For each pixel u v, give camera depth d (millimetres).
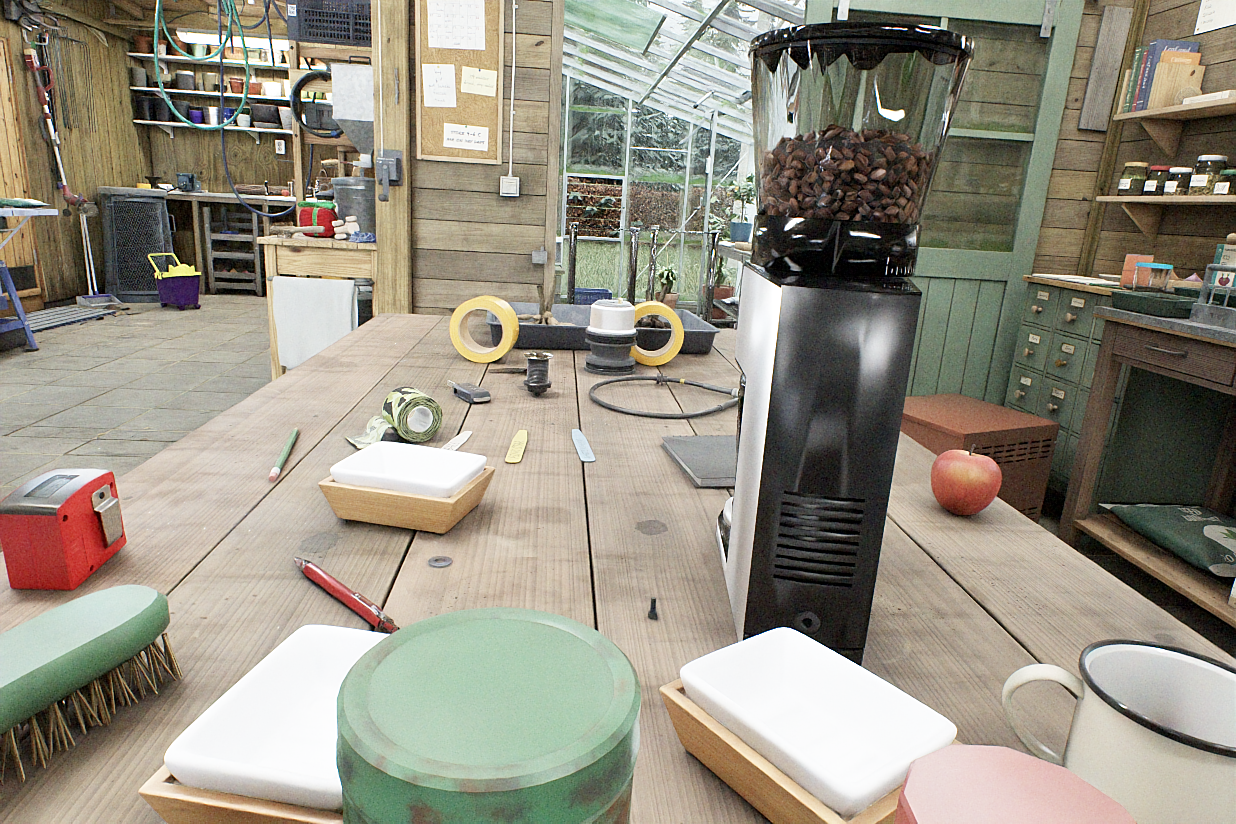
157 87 7224
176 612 523
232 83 7250
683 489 809
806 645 442
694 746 406
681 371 1391
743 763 369
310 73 3557
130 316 6110
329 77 3591
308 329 3208
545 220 3184
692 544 678
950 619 578
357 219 3500
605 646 249
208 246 7389
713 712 392
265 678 386
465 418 1034
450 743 202
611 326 1303
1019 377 3173
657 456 910
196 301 6609
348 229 3329
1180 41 2805
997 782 248
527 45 2989
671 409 1125
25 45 5811
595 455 900
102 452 3119
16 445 3138
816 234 501
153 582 561
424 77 2981
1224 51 2722
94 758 389
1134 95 2920
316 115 3758
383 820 196
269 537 642
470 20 2940
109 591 447
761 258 536
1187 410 2620
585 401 1140
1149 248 3033
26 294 5930
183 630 503
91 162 6680
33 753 379
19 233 5855
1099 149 3256
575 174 7798
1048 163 3200
